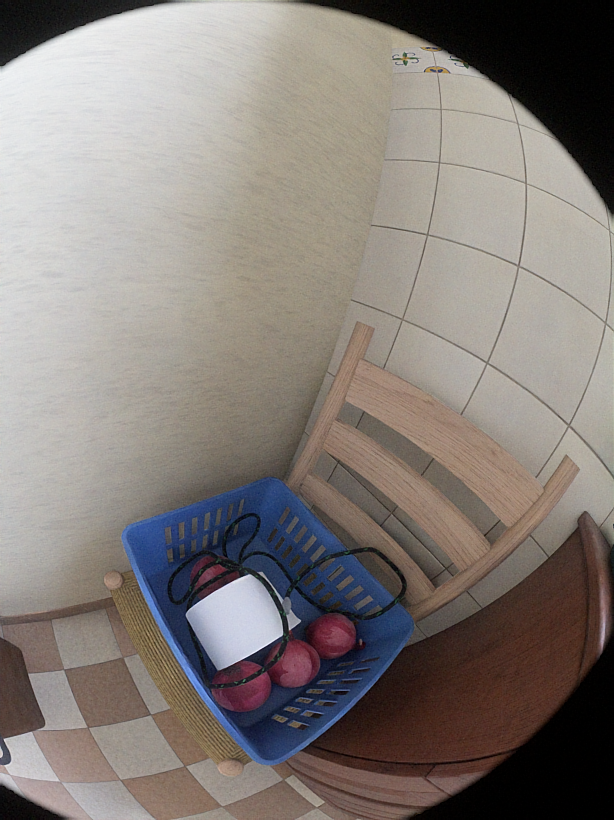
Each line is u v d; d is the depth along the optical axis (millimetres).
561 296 107
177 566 405
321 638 276
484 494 208
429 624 308
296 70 97
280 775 226
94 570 487
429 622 309
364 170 247
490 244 172
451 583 225
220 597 267
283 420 506
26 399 237
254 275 298
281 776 222
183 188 192
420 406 273
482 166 111
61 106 63
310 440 403
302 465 424
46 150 96
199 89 107
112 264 211
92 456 330
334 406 361
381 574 417
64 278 193
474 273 211
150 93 94
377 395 317
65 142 101
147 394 324
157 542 346
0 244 134
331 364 474
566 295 99
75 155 117
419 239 262
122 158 143
